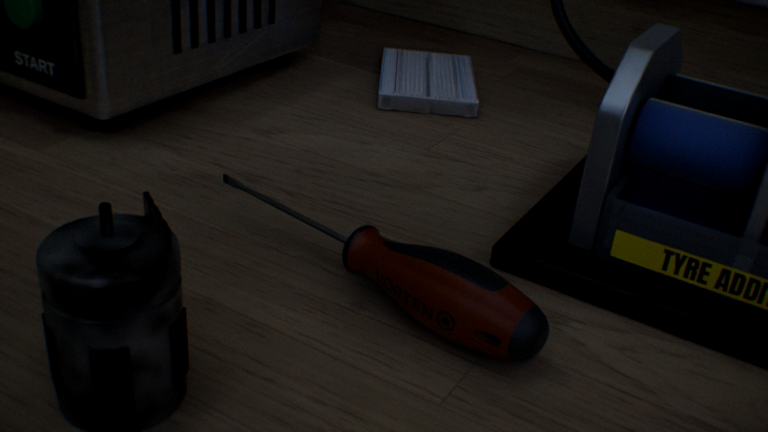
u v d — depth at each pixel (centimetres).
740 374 26.7
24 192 33.0
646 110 29.7
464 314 25.2
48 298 20.5
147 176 35.2
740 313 28.1
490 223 34.2
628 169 32.2
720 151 28.4
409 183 36.8
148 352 21.1
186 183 34.9
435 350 26.5
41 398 22.9
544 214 33.2
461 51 54.9
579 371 26.2
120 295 19.8
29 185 33.6
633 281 29.3
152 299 20.5
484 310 25.0
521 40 56.7
